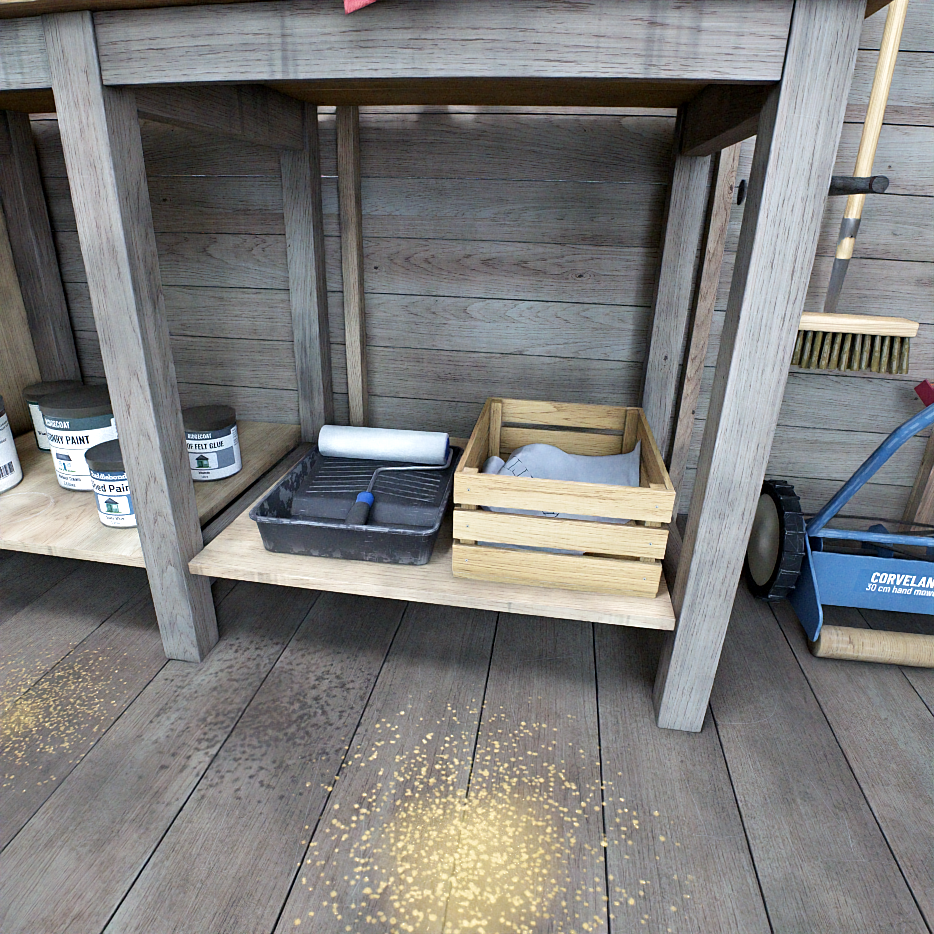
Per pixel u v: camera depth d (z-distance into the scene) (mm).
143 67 601
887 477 1295
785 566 990
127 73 605
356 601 1070
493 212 1218
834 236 1135
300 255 1205
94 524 948
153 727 792
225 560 863
